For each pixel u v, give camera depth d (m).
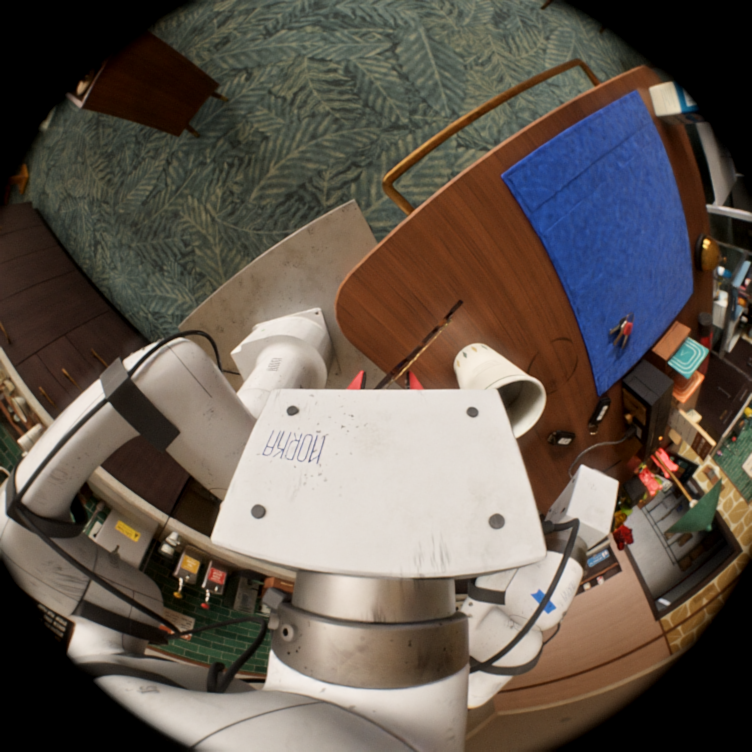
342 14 0.329
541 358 0.319
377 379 0.443
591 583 1.580
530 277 0.258
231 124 0.646
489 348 0.293
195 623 0.696
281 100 0.616
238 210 0.890
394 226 0.979
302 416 0.116
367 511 0.079
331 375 0.430
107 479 0.561
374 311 0.282
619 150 0.141
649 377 0.295
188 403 0.134
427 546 0.068
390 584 0.059
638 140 0.120
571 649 1.113
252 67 0.476
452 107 0.659
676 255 0.202
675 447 0.582
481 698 0.122
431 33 0.407
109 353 0.856
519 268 0.253
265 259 0.326
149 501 0.694
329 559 0.066
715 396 1.098
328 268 0.340
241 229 0.941
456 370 0.307
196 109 0.464
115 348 0.901
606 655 0.746
